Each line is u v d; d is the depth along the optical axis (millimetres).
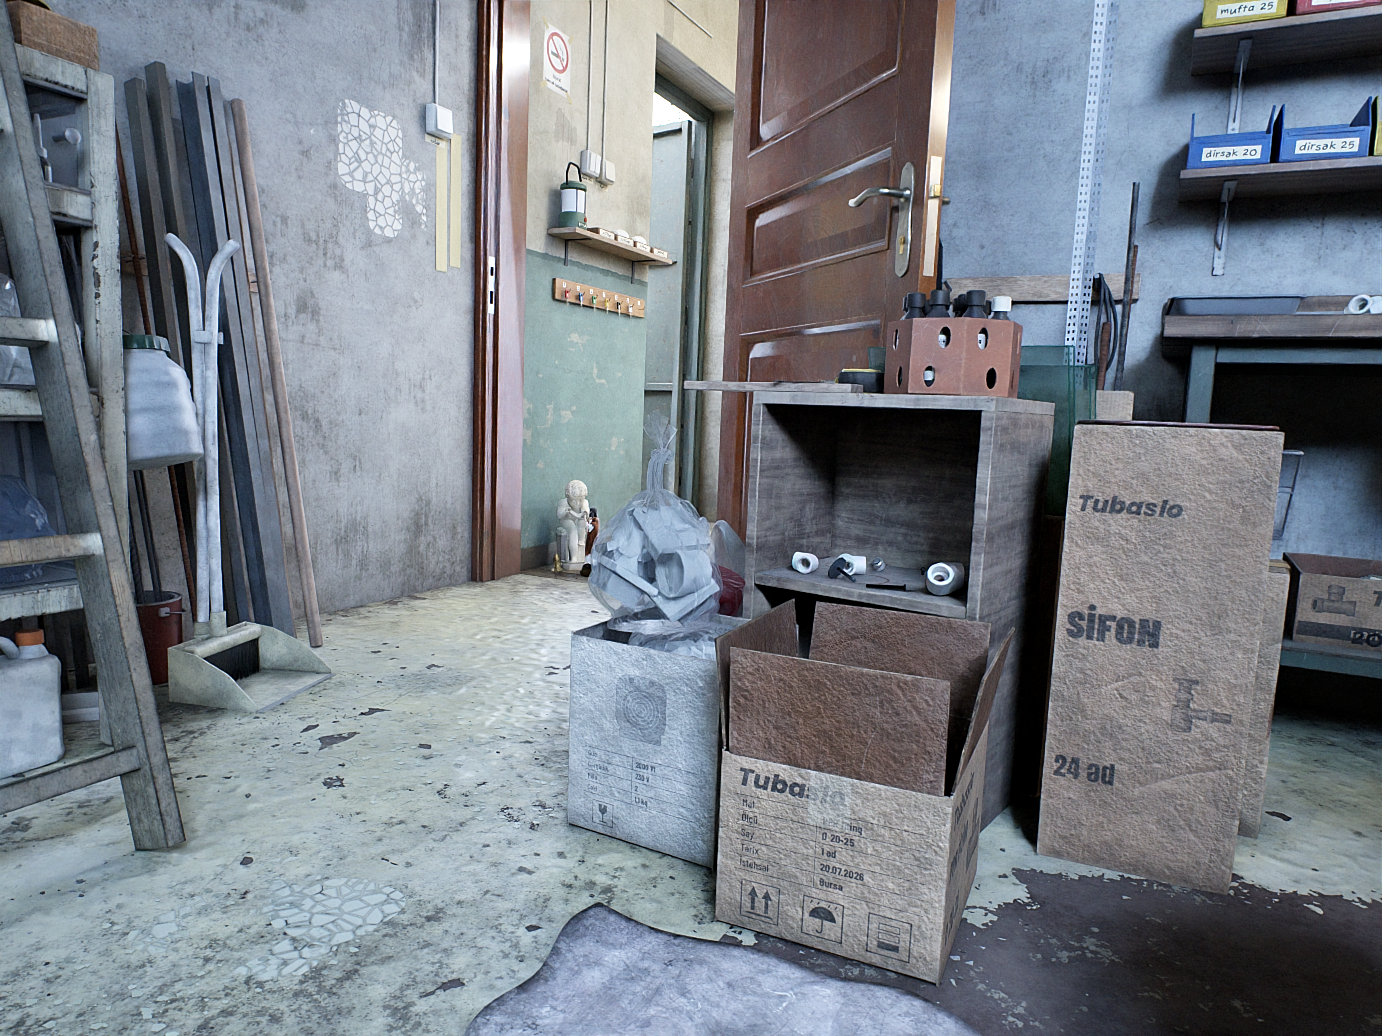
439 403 2862
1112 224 2120
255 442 2051
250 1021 875
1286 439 2003
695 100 4590
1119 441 1189
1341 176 1793
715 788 1180
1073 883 1204
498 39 2892
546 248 3273
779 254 2240
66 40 1405
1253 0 1774
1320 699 2017
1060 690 1248
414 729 1668
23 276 1190
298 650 1977
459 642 2284
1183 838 1202
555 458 3438
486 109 2890
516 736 1650
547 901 1108
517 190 3040
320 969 959
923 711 937
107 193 1438
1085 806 1249
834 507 1635
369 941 1012
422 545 2852
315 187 2382
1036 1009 941
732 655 1021
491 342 2994
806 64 2107
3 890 1084
